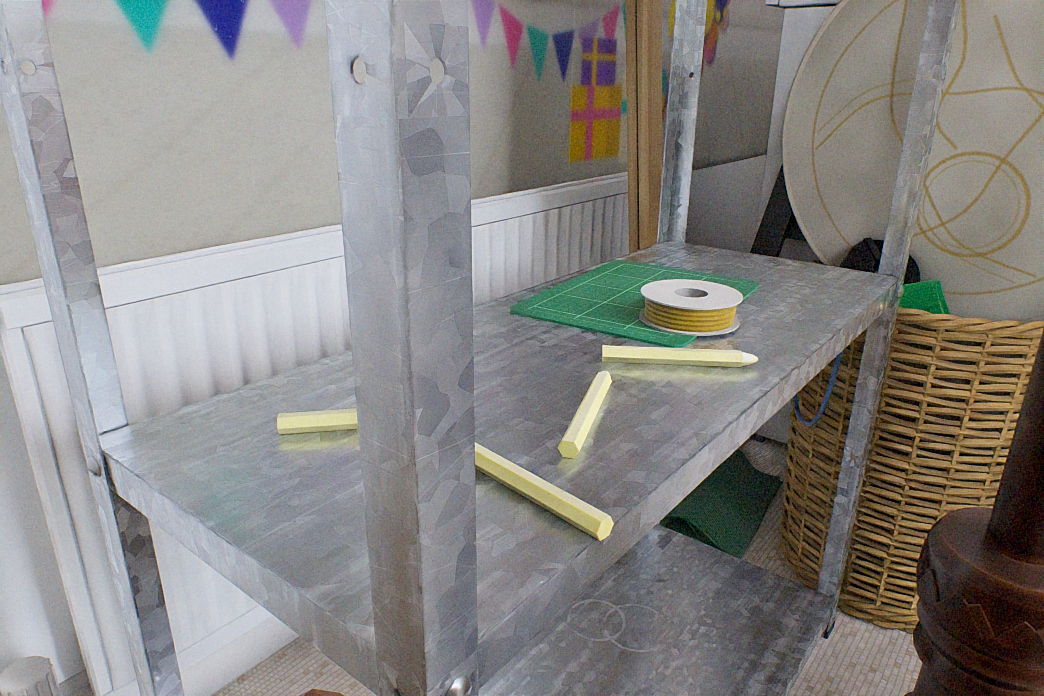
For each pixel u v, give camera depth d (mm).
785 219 1231
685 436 448
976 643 271
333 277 810
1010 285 844
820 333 630
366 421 239
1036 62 768
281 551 337
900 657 937
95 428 414
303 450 427
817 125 976
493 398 497
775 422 1435
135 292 642
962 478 869
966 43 814
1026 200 809
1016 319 849
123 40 646
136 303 646
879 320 840
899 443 892
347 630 292
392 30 184
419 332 216
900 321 841
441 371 228
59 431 618
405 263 205
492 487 391
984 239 853
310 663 918
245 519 360
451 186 212
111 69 644
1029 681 268
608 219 1247
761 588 988
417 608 251
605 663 859
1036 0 754
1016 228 824
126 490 415
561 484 394
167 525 389
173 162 706
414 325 214
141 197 690
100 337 431
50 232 374
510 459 419
